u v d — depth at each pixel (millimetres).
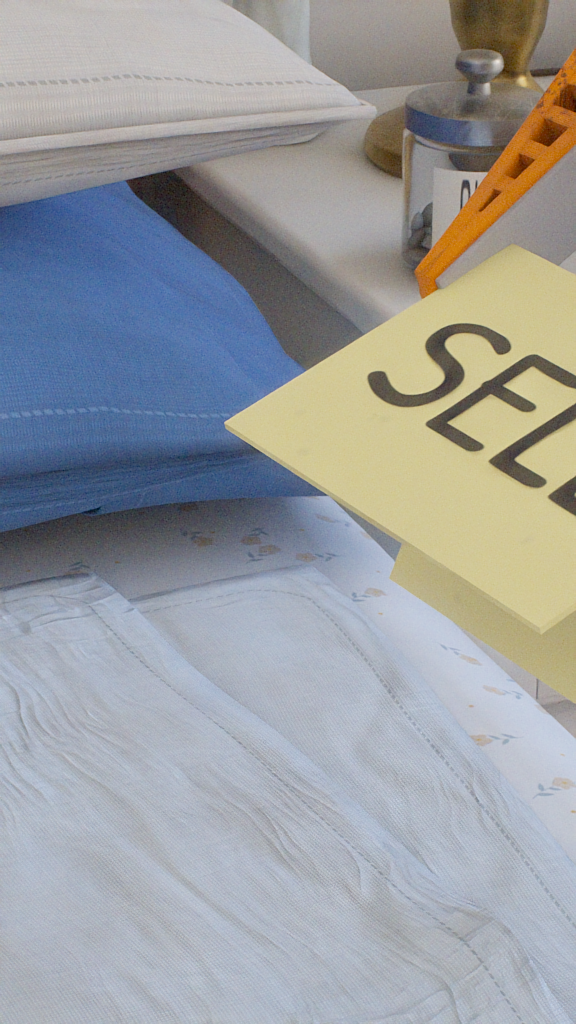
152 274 1058
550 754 894
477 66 1225
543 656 399
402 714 913
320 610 986
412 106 1232
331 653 954
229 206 1399
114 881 812
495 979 757
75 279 1003
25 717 907
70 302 989
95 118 961
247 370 1028
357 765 881
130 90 964
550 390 378
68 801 855
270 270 1390
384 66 1607
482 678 951
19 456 958
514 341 389
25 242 1022
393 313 1224
